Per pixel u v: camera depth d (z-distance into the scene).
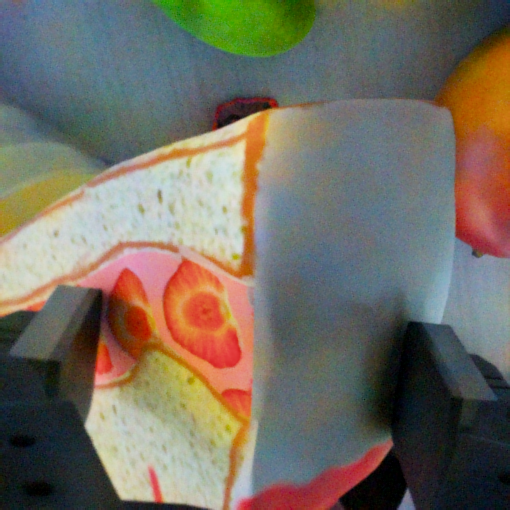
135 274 0.145
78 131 0.413
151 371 0.149
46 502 0.076
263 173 0.124
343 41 0.475
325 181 0.133
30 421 0.089
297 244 0.130
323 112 0.136
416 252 0.162
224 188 0.126
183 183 0.131
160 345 0.143
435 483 0.132
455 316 0.592
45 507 0.075
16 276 0.183
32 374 0.112
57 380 0.121
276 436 0.139
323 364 0.142
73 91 0.406
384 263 0.151
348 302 0.141
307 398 0.143
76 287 0.151
